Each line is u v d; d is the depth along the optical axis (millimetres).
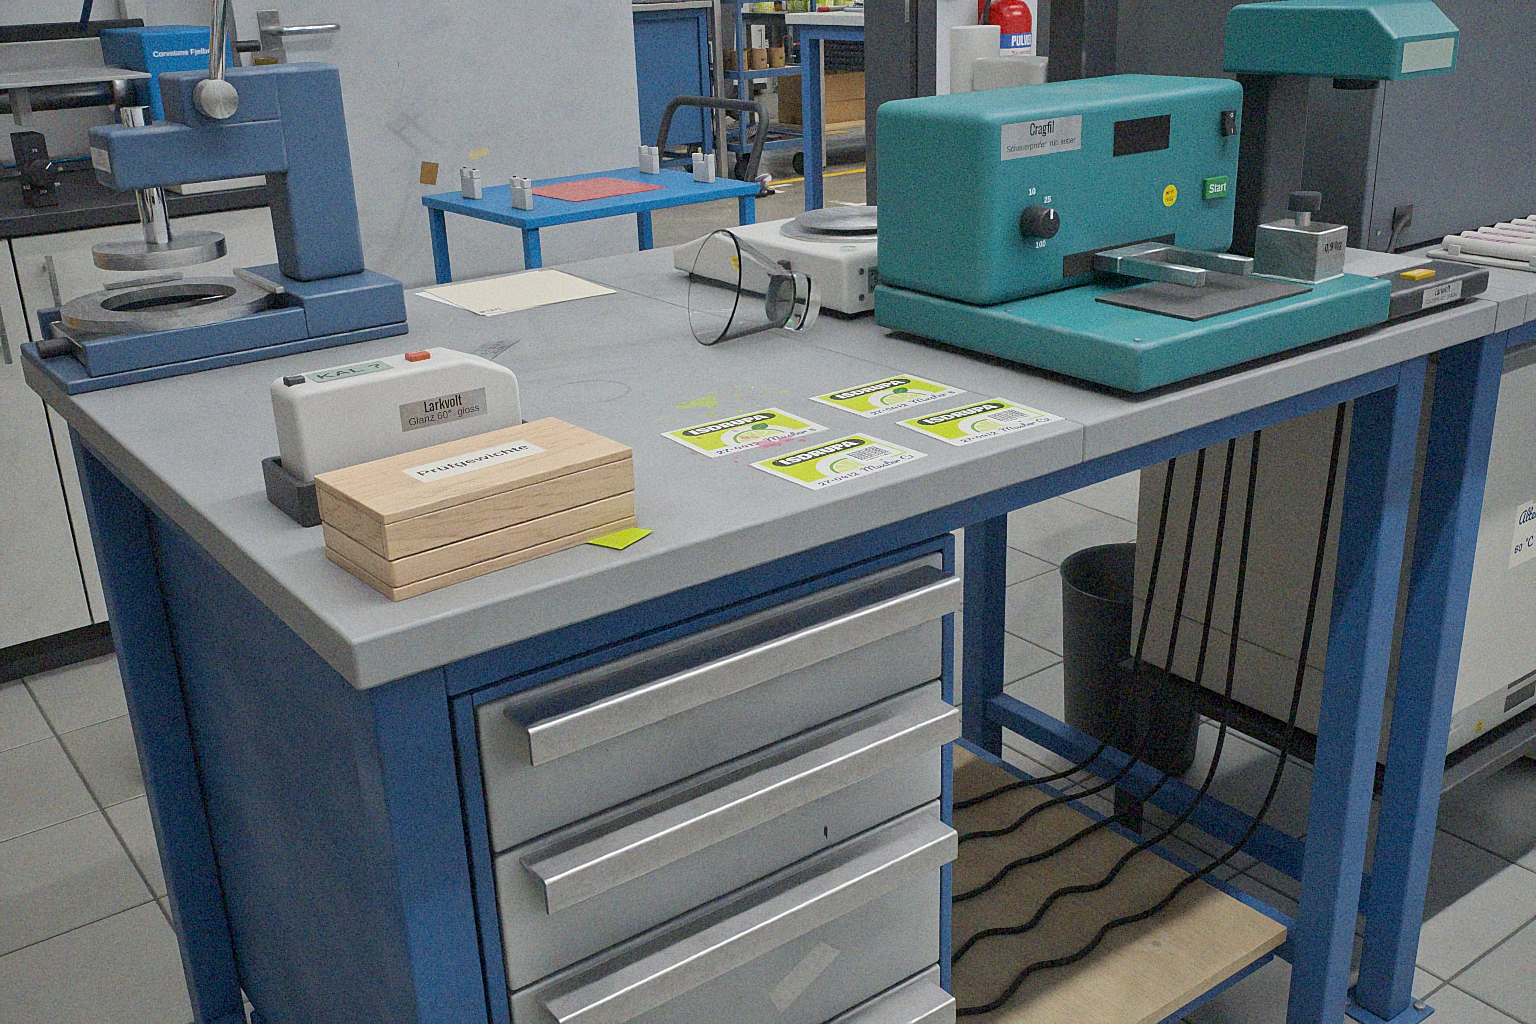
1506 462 1591
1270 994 1809
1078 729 2294
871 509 959
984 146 1162
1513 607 1694
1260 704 1880
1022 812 1884
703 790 989
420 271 3384
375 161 3248
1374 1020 1752
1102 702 2235
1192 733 2272
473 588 824
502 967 942
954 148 1186
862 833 1111
